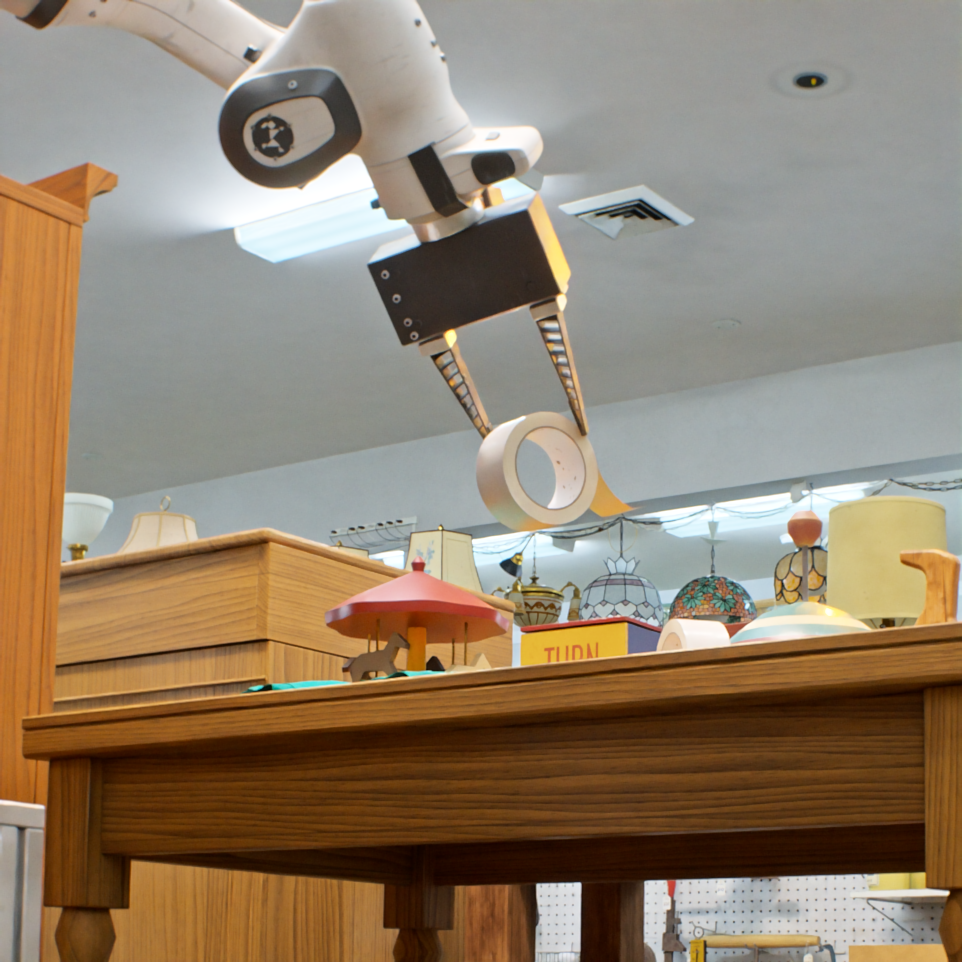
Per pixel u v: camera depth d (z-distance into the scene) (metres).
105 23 1.451
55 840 1.820
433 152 1.408
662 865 2.070
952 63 5.662
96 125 6.148
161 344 8.321
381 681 1.591
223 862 1.975
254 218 6.935
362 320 8.017
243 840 1.709
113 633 2.443
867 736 1.383
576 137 6.246
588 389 8.917
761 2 5.333
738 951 4.787
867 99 5.922
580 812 1.513
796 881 4.722
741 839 2.020
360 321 8.029
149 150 6.346
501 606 2.703
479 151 1.417
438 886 2.245
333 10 1.370
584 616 8.992
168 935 2.330
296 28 1.393
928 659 1.322
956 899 1.318
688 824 1.457
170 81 5.844
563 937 5.081
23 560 1.977
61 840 1.815
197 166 6.479
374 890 2.427
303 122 1.395
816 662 1.370
